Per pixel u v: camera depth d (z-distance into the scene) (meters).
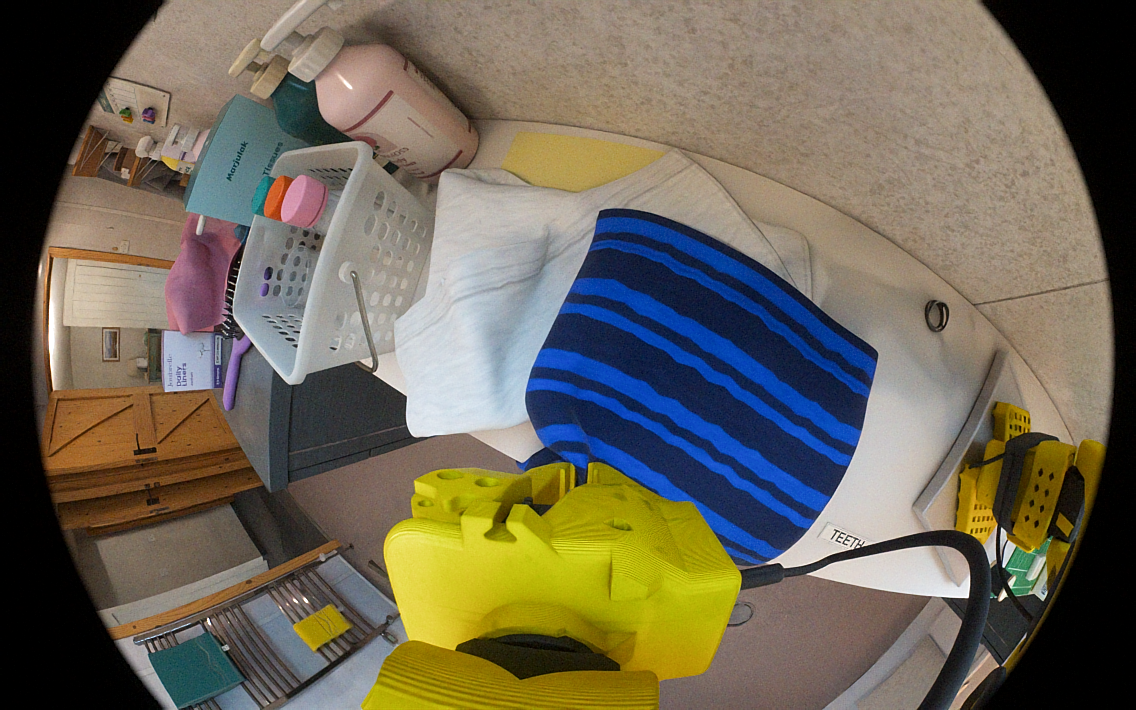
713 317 0.147
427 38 0.119
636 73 0.123
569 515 0.055
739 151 0.153
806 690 0.701
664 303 0.153
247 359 0.270
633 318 0.151
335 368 0.334
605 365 0.151
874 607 0.668
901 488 0.135
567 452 0.134
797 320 0.142
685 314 0.151
